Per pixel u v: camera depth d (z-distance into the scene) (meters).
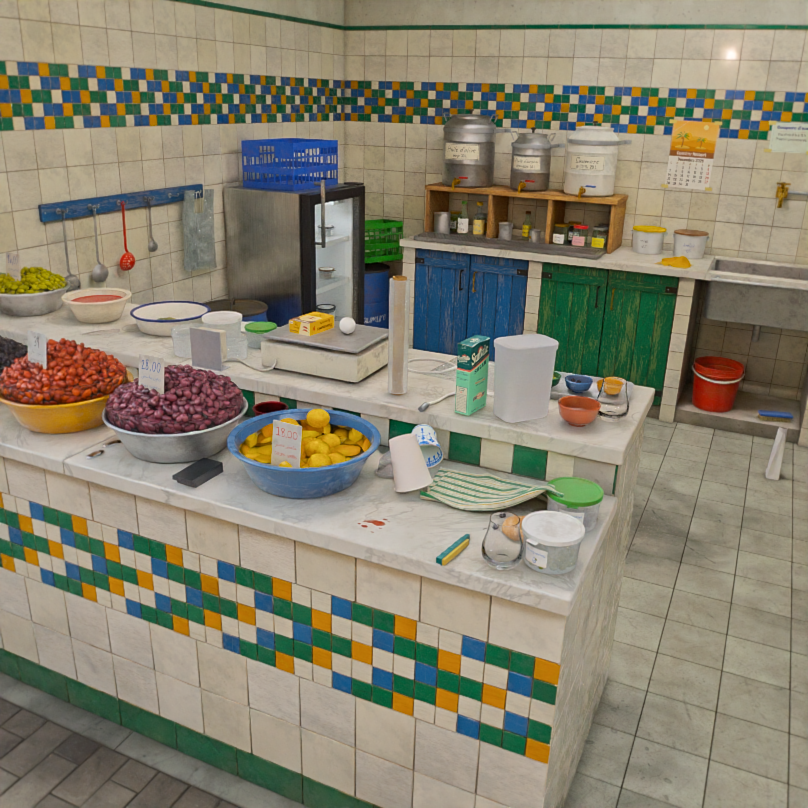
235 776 2.030
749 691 2.377
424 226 5.210
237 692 1.918
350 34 5.008
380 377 2.130
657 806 1.974
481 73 4.744
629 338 4.343
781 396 4.602
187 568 1.855
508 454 1.865
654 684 2.398
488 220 4.681
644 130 4.463
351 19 4.980
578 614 1.603
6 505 2.076
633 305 4.277
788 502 3.537
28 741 2.114
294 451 1.726
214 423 1.843
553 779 1.696
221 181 4.173
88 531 1.965
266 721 1.907
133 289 3.725
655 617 2.716
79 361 2.016
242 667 1.880
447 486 1.798
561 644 1.479
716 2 4.120
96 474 1.837
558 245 4.526
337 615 1.696
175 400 1.838
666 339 4.260
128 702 2.128
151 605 1.951
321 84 4.881
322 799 1.911
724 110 4.260
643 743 2.173
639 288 4.227
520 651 1.523
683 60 4.267
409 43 4.868
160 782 2.002
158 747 2.112
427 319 4.826
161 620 1.953
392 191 5.227
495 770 1.648
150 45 3.547
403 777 1.769
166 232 3.861
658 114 4.405
